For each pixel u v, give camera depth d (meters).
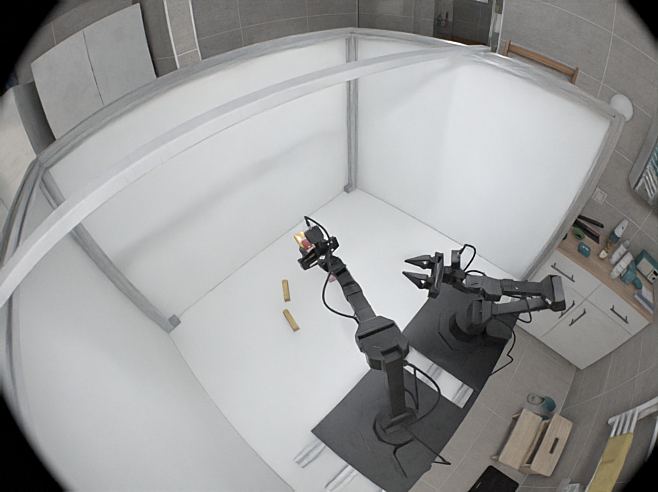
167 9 0.583
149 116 0.615
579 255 1.071
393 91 1.062
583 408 1.003
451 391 0.862
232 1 1.231
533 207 0.918
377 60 0.377
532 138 0.773
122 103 0.502
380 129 1.246
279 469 0.695
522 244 1.048
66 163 0.463
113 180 0.182
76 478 0.091
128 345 0.522
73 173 0.495
